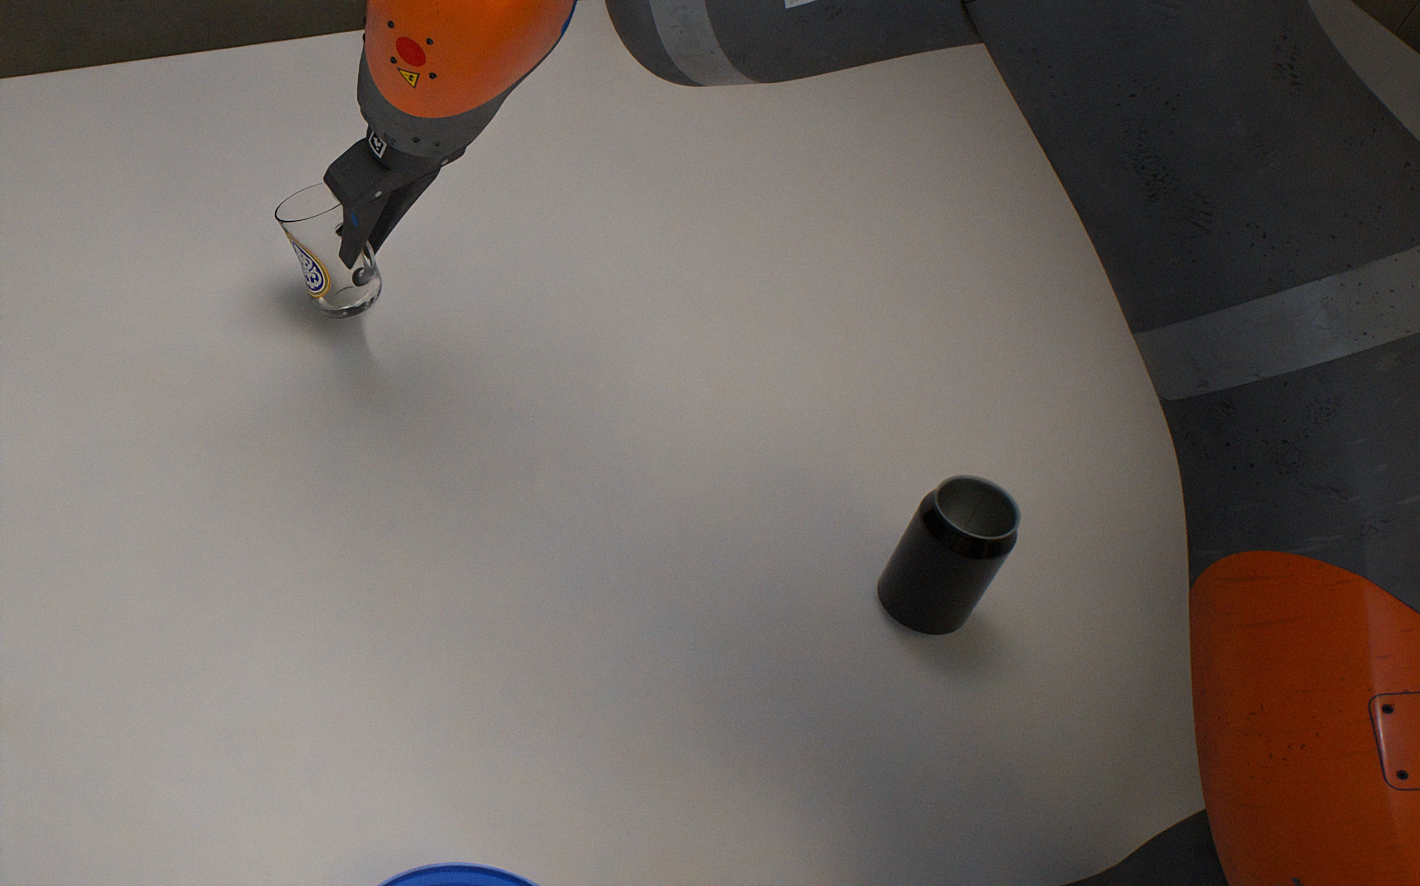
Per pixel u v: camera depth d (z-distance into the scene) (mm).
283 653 1150
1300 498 651
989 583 1117
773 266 1431
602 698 1125
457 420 1304
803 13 807
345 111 1584
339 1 1647
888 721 1113
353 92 1606
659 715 1116
